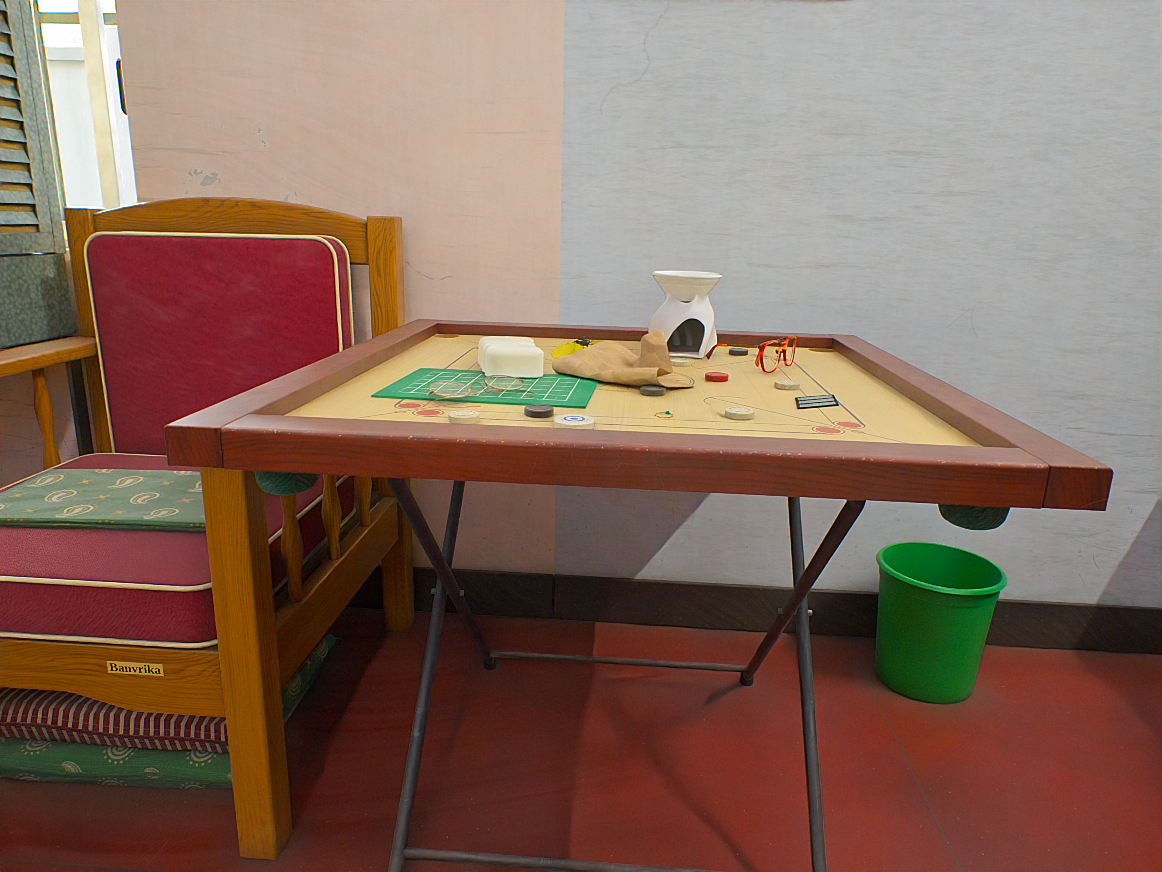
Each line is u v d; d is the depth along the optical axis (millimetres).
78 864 988
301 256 1316
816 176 1384
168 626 929
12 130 1332
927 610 1329
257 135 1429
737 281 1439
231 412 711
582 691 1384
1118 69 1309
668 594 1597
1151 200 1357
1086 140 1340
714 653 1520
